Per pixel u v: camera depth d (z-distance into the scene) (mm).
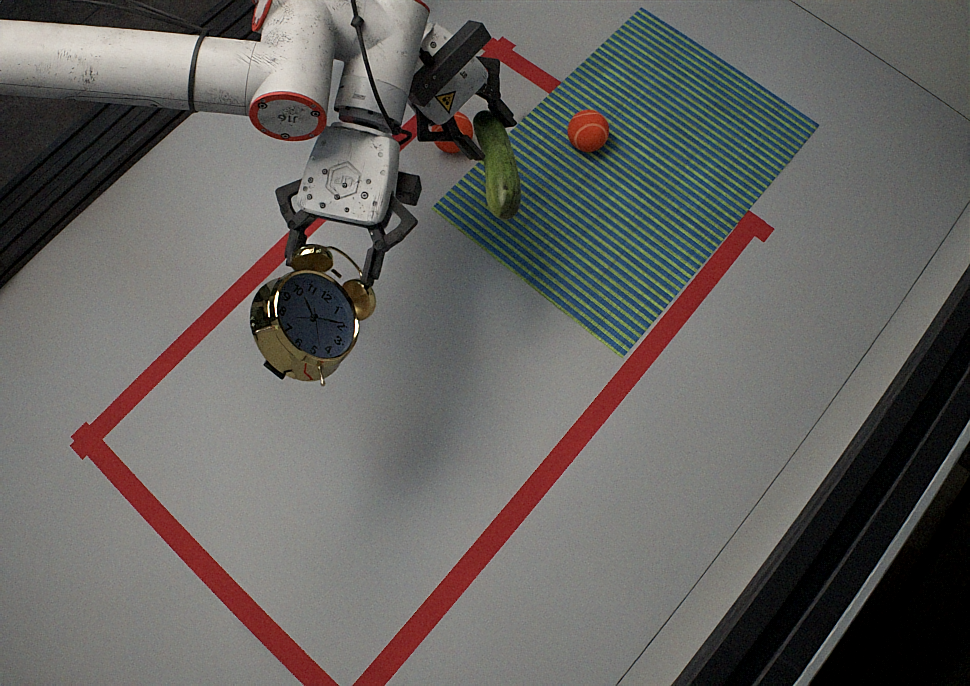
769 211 1352
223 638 1121
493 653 1114
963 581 937
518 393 1245
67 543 1167
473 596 1141
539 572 1152
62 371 1262
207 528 1175
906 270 1313
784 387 1244
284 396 1245
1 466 1207
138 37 837
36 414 1237
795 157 1389
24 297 1308
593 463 1206
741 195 1361
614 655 1111
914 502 420
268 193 1371
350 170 960
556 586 1145
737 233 1337
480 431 1225
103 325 1289
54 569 1153
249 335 1281
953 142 1403
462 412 1235
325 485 1197
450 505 1186
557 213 1350
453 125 1127
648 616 1129
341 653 1114
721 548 1161
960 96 1399
